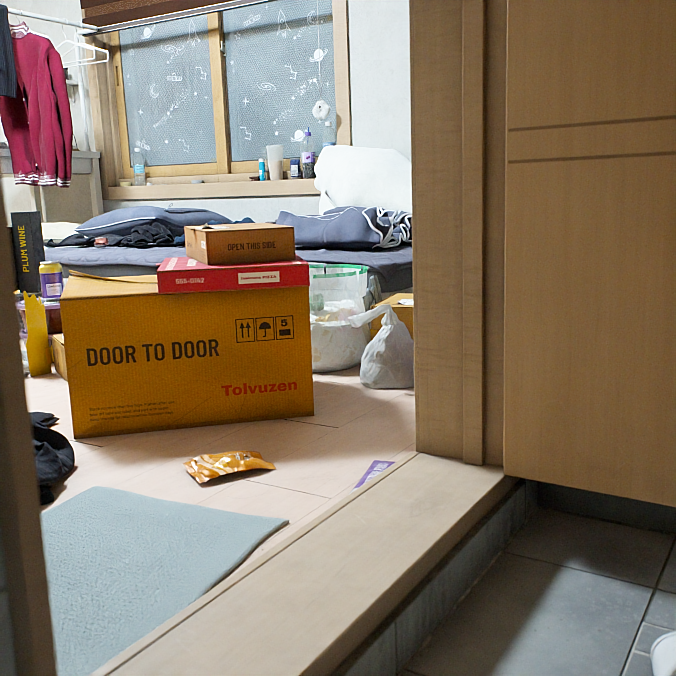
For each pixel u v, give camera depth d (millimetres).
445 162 1087
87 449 1529
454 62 1055
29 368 2157
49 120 3790
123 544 1100
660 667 749
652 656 795
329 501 1232
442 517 961
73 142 4647
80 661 829
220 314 1613
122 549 1085
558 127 952
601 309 962
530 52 956
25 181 3988
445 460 1158
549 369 1013
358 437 1541
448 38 1053
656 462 958
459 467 1127
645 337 938
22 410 407
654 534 1103
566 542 1087
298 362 1668
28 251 2711
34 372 2169
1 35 3741
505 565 1026
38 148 3974
